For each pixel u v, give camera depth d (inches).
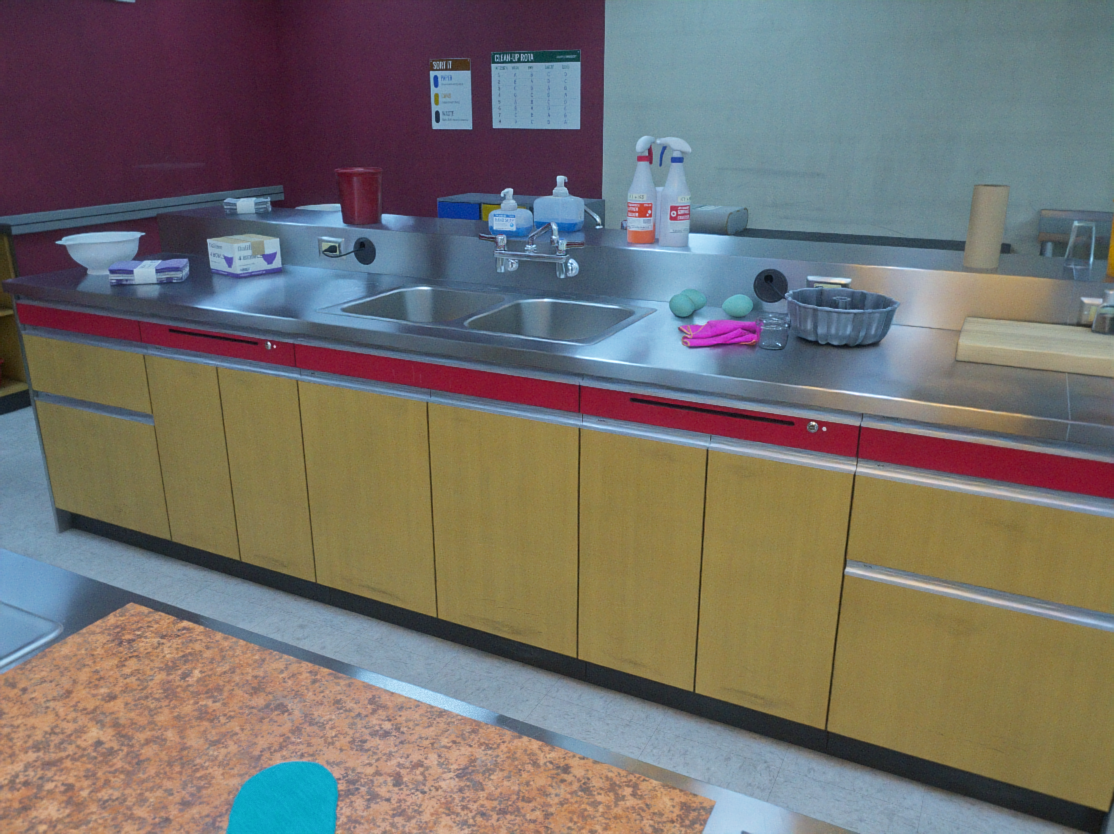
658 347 84.26
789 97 191.13
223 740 32.54
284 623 106.58
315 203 256.27
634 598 87.23
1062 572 68.78
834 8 182.46
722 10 192.22
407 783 30.47
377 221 124.28
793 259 95.45
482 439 90.04
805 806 78.78
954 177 181.37
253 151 244.72
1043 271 88.45
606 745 86.29
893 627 76.17
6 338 180.63
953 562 72.32
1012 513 69.20
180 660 37.21
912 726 77.95
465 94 224.98
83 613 40.74
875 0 178.76
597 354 82.00
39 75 189.89
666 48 199.77
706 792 30.11
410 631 104.91
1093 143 169.26
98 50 200.81
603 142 212.54
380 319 94.96
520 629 94.88
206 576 117.16
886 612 76.07
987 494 69.64
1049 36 167.62
